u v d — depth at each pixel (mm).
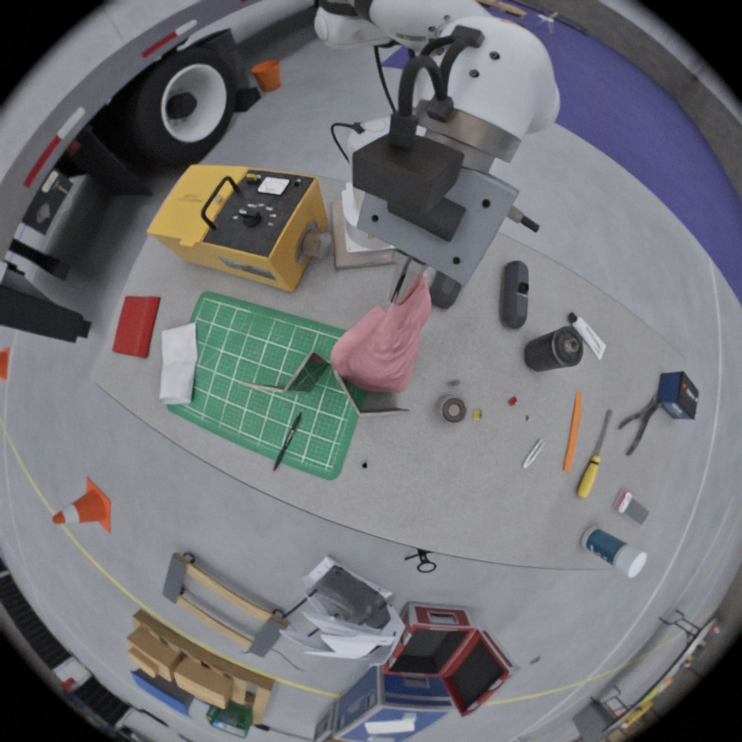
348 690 1031
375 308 566
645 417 539
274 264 435
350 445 540
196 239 414
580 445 535
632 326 565
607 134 1551
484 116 109
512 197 148
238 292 573
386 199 119
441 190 114
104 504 1195
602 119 1590
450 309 567
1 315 440
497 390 550
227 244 414
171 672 775
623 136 1572
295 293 572
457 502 527
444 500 528
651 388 547
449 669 902
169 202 426
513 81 84
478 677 742
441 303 538
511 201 150
